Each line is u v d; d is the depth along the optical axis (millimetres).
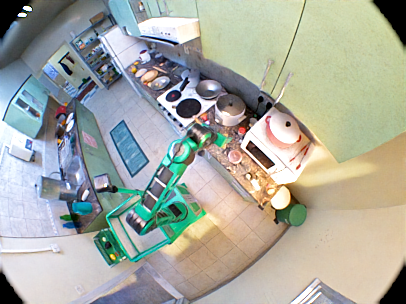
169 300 1259
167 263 1527
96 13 1101
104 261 930
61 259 455
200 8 352
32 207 464
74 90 3593
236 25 345
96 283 584
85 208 916
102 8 1088
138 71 1591
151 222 419
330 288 256
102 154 1860
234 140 1095
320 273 448
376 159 291
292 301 391
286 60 329
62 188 792
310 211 1304
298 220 1164
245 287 986
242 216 1672
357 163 462
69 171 1263
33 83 677
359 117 202
